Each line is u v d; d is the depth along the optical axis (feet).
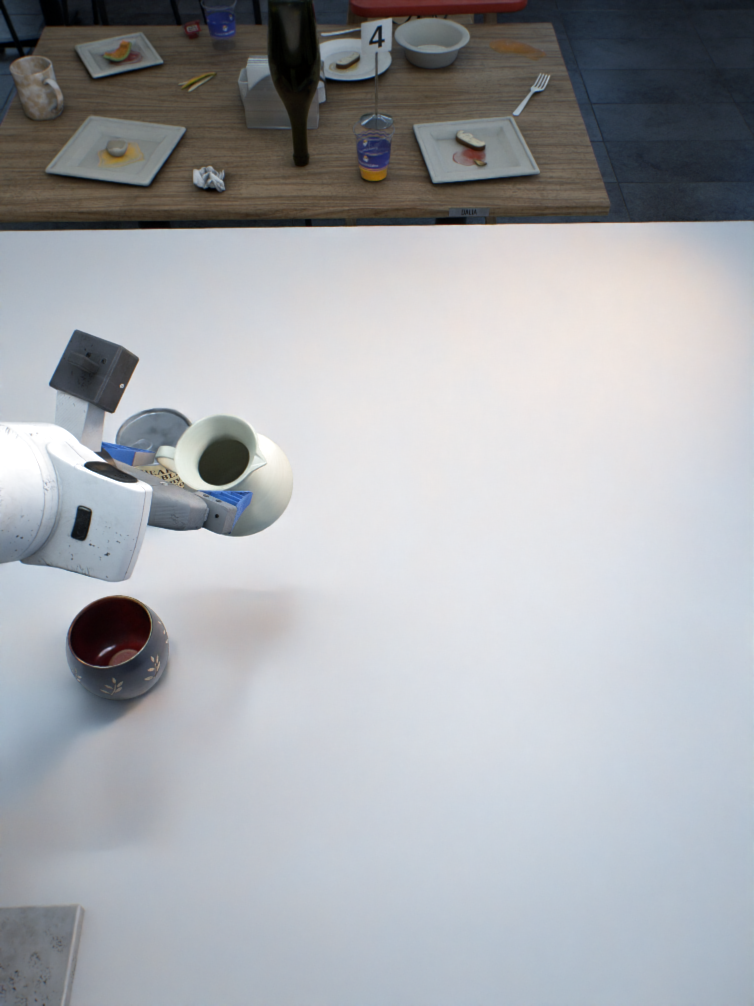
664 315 4.074
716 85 11.361
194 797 2.686
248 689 2.907
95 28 6.879
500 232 4.462
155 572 3.189
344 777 2.727
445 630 3.048
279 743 2.793
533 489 3.435
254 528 2.503
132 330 3.992
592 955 2.423
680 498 3.411
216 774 2.731
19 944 2.382
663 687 2.919
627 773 2.739
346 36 6.818
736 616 3.088
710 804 2.681
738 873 2.558
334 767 2.746
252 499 2.449
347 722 2.838
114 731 2.815
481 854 2.587
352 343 3.946
